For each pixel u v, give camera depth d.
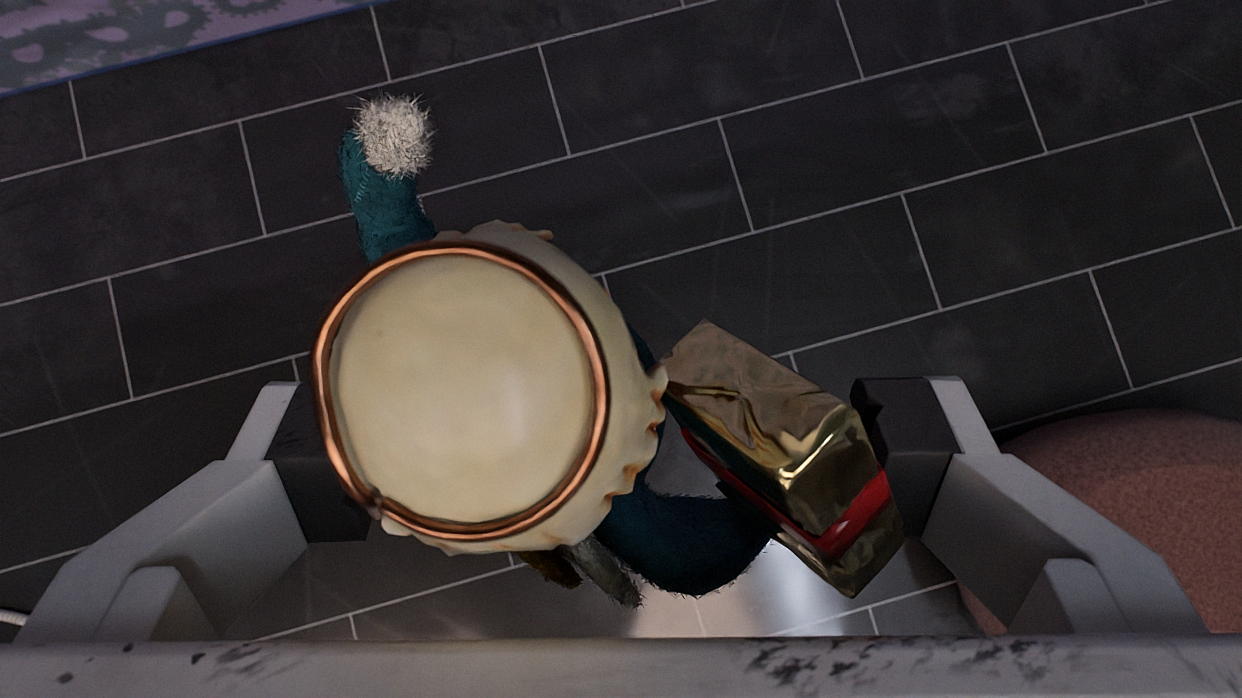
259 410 0.108
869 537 0.096
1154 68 0.537
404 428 0.063
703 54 0.535
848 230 0.519
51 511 0.489
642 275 0.513
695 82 0.532
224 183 0.518
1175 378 0.508
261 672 0.069
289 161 0.521
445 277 0.065
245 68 0.529
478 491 0.064
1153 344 0.511
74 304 0.507
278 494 0.103
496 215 0.518
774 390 0.088
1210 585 0.397
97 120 0.523
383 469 0.065
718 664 0.070
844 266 0.516
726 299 0.512
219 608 0.100
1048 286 0.516
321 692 0.067
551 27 0.536
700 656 0.071
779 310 0.511
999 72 0.535
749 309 0.511
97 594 0.084
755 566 0.489
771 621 0.485
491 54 0.533
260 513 0.101
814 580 0.489
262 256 0.512
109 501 0.490
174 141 0.522
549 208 0.519
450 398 0.063
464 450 0.063
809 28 0.538
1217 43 0.540
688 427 0.098
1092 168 0.527
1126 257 0.519
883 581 0.489
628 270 0.514
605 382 0.063
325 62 0.531
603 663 0.070
